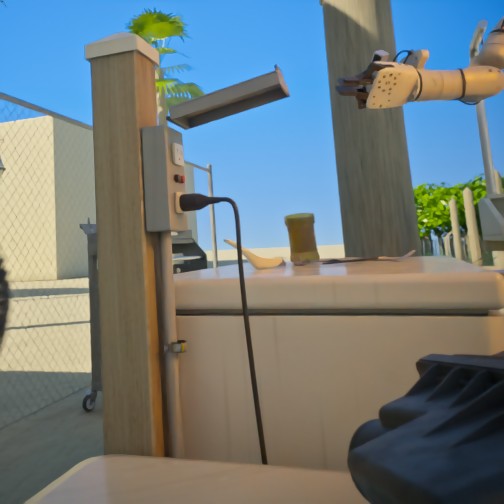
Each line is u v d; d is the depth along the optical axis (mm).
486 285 835
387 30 2573
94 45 1005
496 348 826
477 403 434
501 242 2231
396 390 862
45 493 729
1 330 188
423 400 507
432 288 859
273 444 917
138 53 991
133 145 962
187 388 978
